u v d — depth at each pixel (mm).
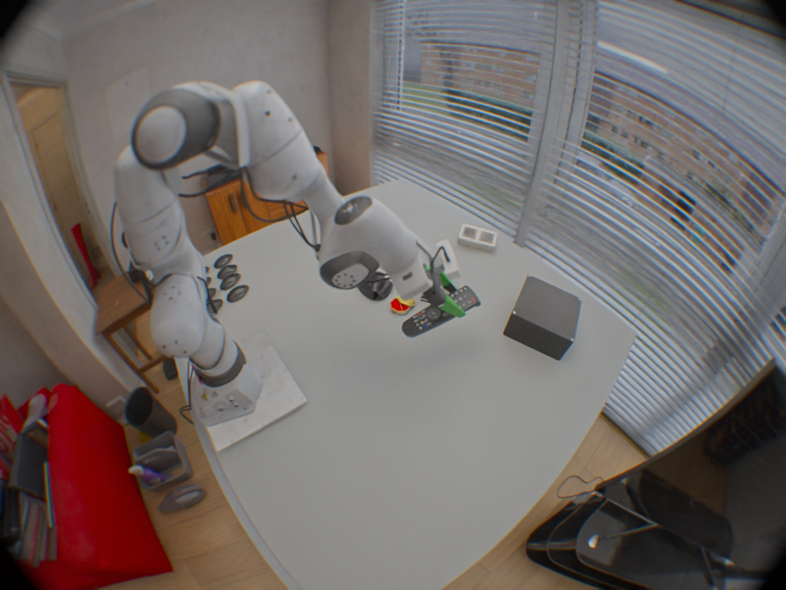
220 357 538
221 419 606
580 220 1098
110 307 967
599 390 703
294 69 1751
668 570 260
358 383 739
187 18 882
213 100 240
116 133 1074
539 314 787
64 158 1113
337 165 2514
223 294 946
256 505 483
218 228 1749
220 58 1314
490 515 492
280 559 393
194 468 1040
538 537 822
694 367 768
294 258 1090
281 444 605
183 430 1178
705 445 270
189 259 440
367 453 607
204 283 483
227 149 317
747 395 179
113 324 917
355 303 936
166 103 191
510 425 654
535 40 791
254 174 349
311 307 919
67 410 541
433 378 755
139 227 298
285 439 615
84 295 879
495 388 731
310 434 631
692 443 302
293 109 1986
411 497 533
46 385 637
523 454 595
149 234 315
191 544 717
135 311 1012
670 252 766
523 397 708
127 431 1060
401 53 1530
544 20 747
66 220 1457
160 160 229
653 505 422
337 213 492
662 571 272
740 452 180
